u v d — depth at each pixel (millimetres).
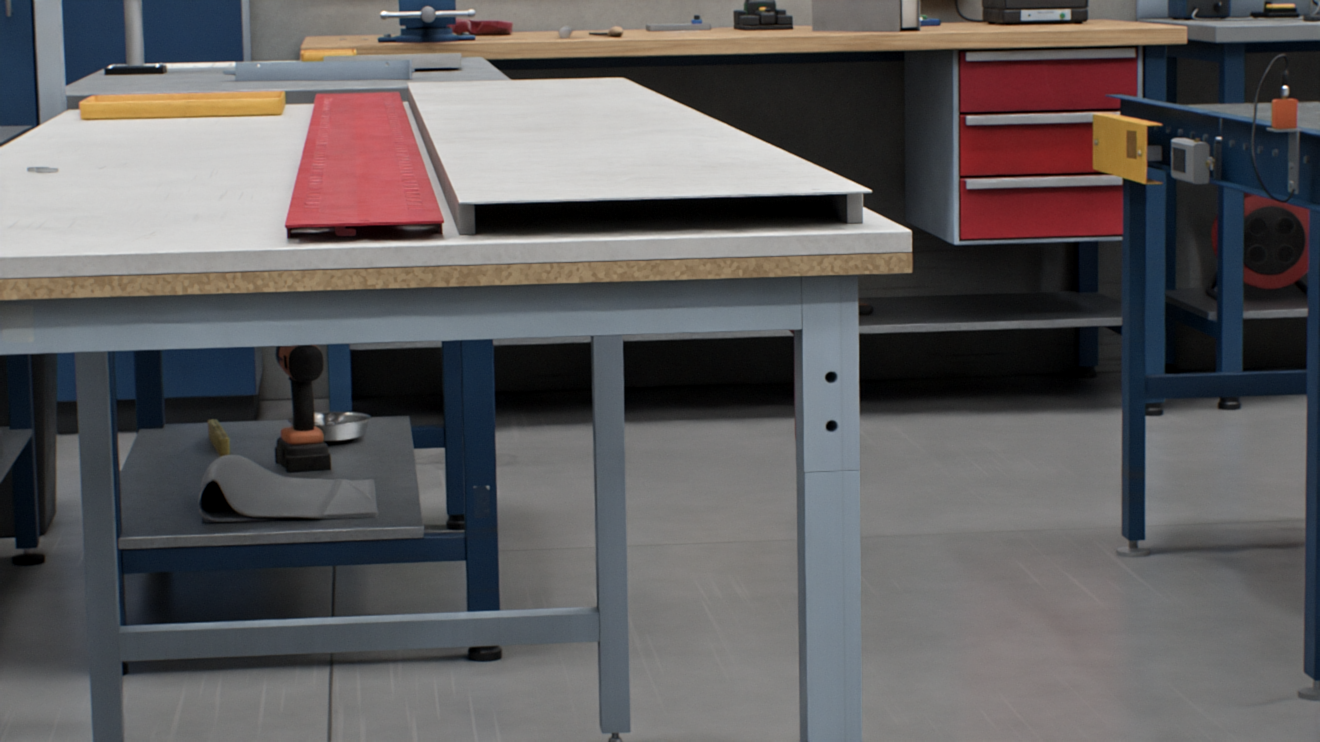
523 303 2087
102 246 2080
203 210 2361
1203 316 7146
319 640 4055
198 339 2067
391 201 2242
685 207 2306
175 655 4037
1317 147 4321
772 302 2105
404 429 5579
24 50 6819
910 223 7387
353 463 5217
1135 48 6828
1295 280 7281
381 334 2079
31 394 5462
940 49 6739
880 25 6803
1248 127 4652
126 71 5123
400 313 2079
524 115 3153
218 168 2826
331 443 5419
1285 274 7279
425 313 2081
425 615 4094
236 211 2346
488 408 4616
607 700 4107
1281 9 7241
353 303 2075
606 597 4087
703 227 2138
